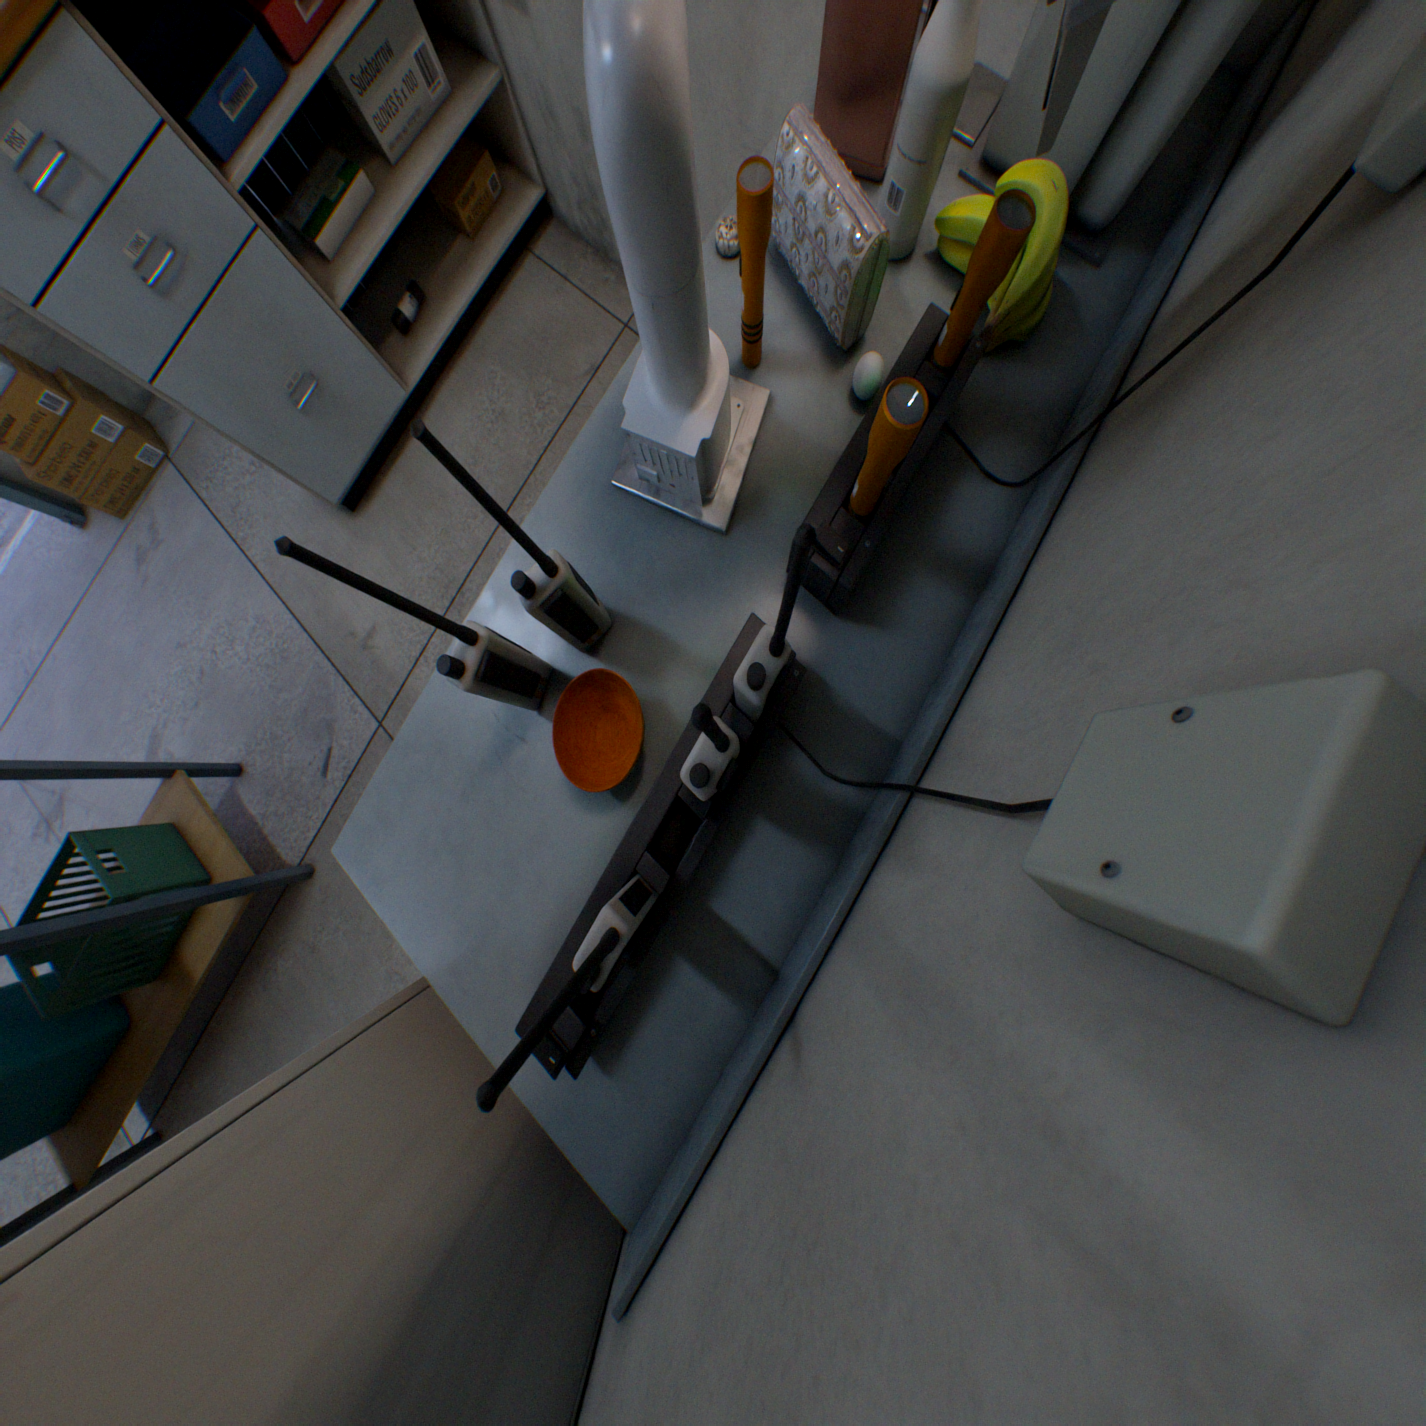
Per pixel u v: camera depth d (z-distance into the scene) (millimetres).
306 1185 295
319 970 1364
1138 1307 89
